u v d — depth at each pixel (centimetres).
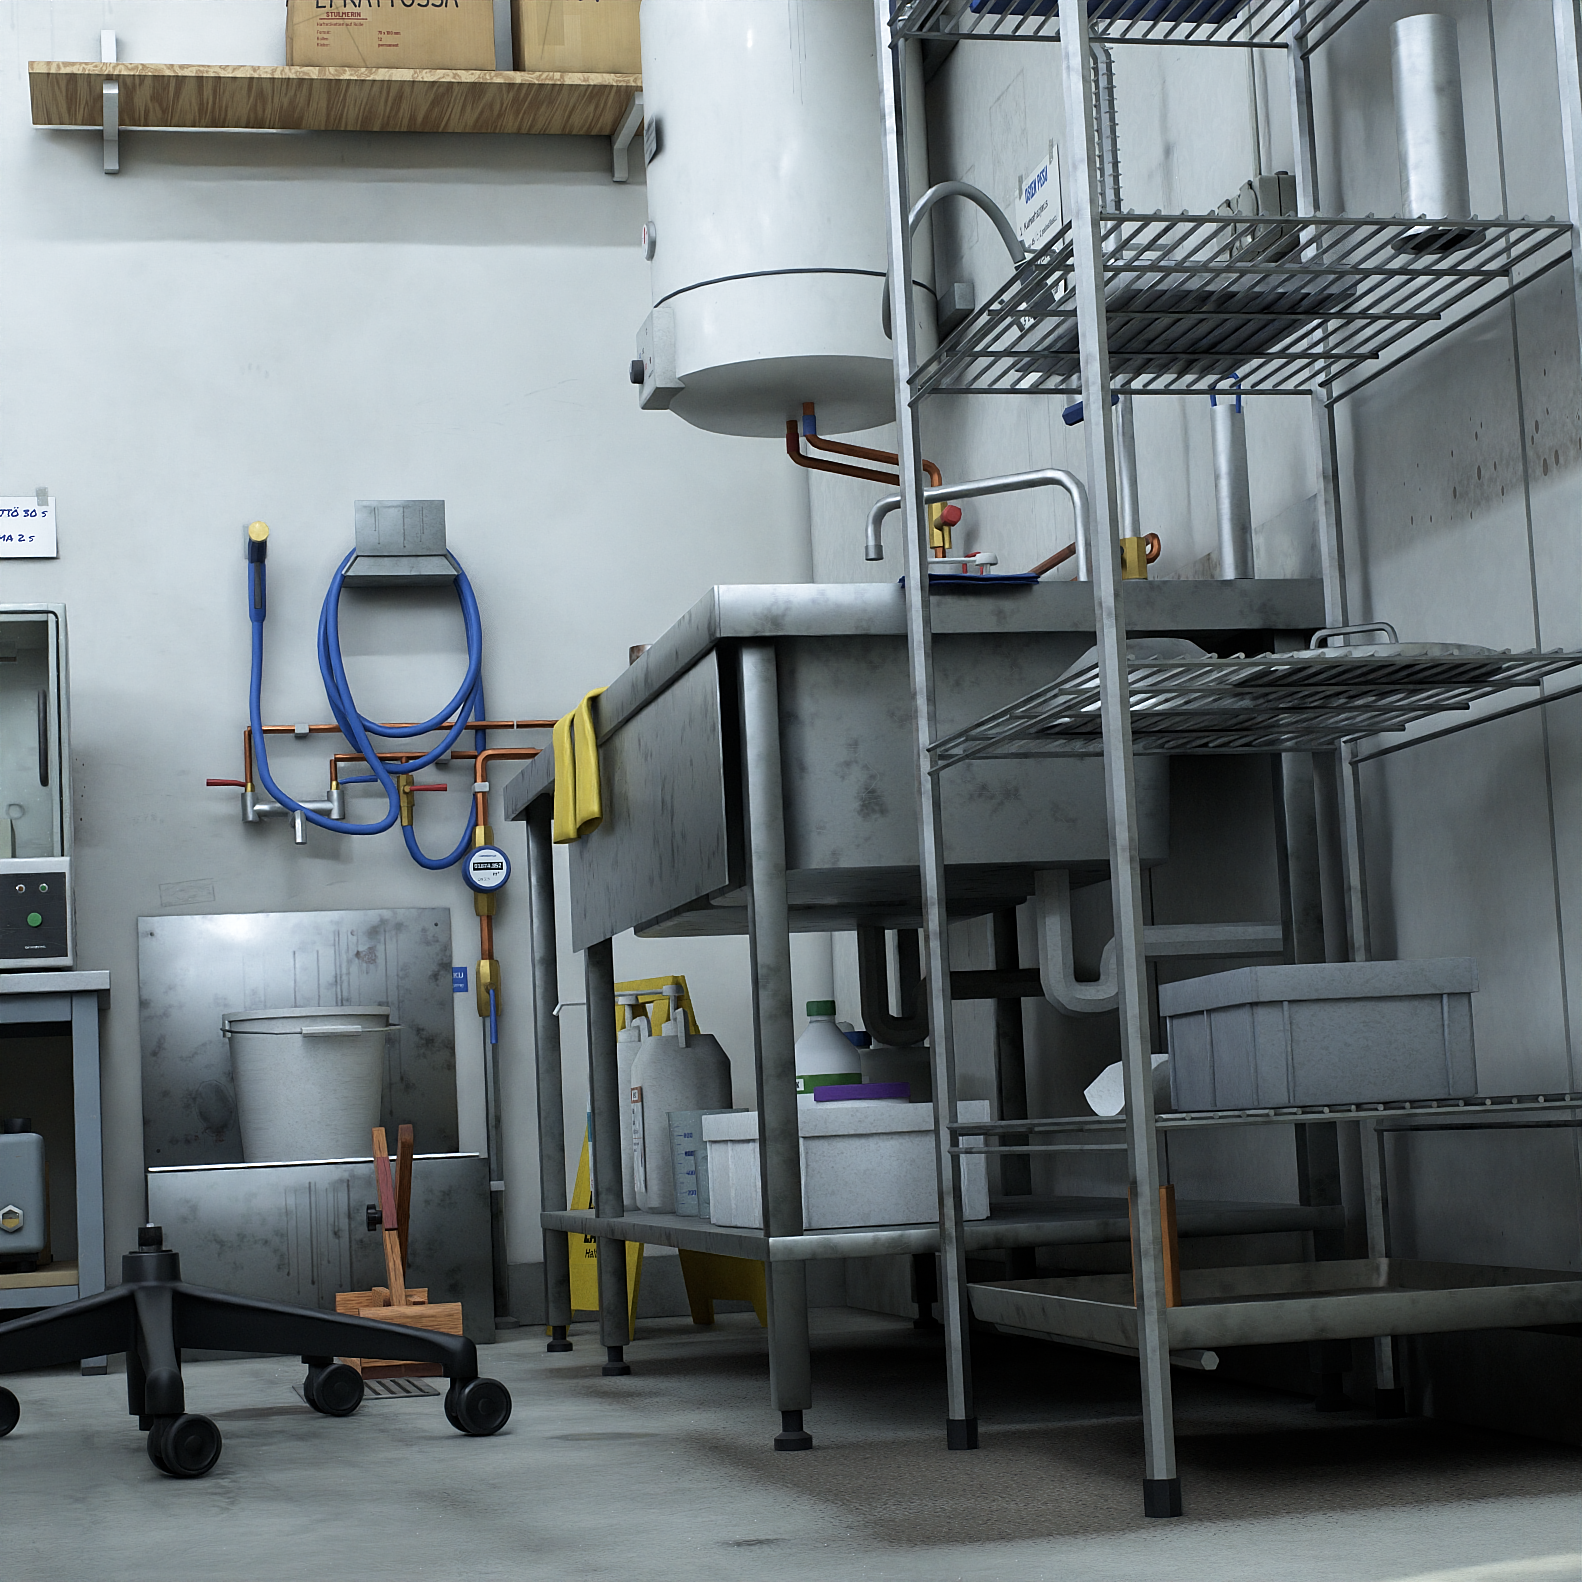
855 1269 565.6
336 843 564.0
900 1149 339.4
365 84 551.9
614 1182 434.3
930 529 481.5
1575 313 283.4
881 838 338.2
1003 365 461.9
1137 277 286.1
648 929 421.0
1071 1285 314.2
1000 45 459.2
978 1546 240.1
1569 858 287.3
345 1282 510.7
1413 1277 313.9
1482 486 303.4
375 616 570.2
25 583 557.8
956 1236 313.8
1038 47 440.9
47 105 554.4
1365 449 331.1
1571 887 287.1
